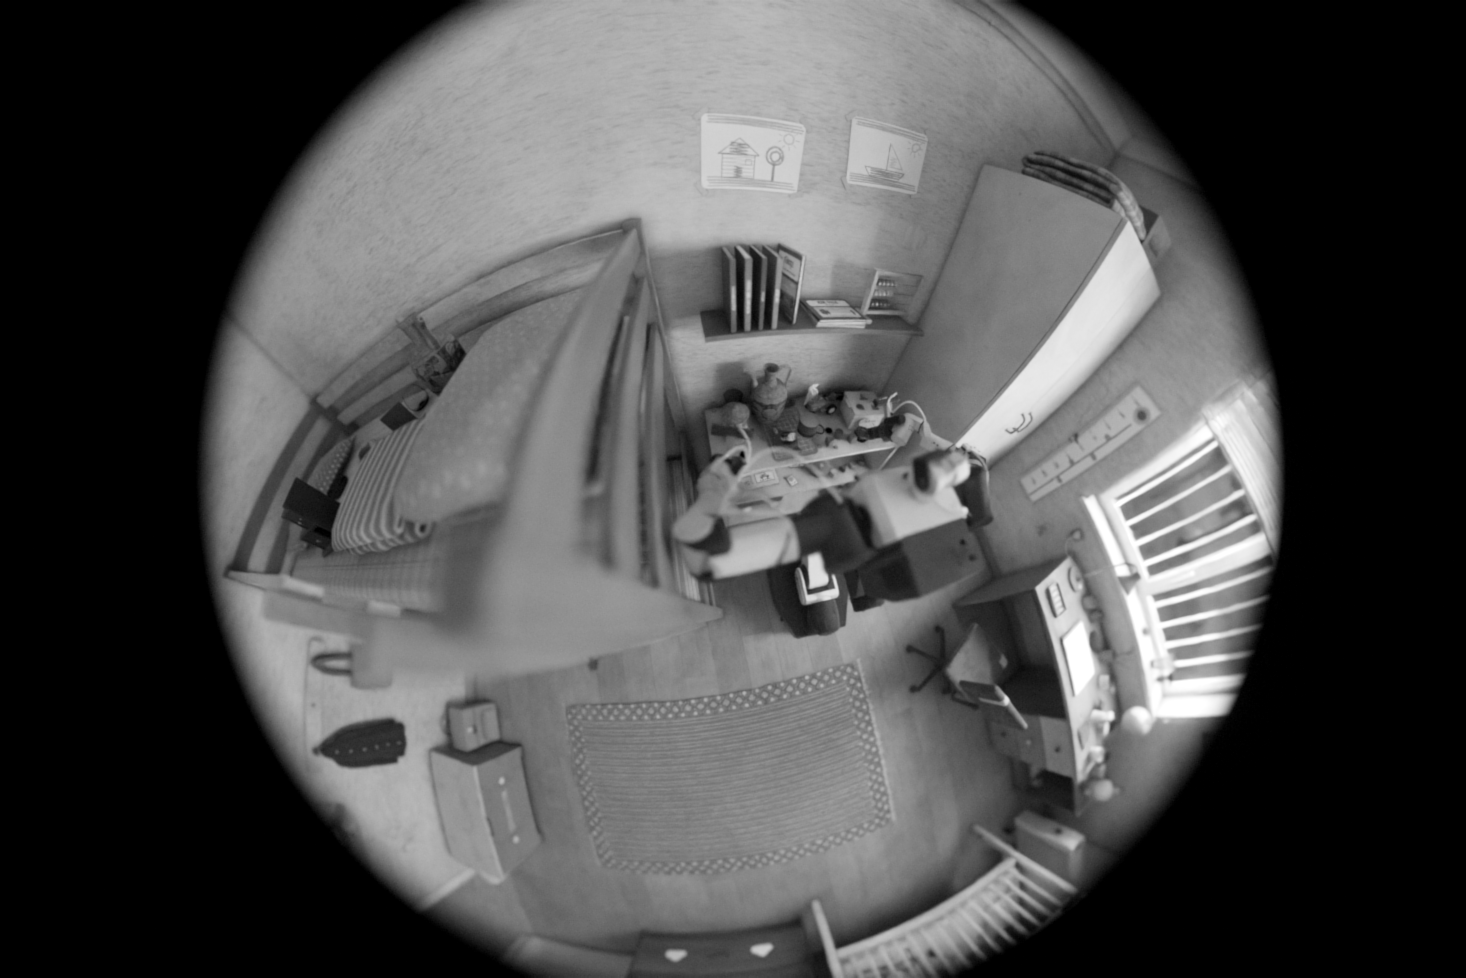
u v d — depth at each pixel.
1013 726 0.515
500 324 0.486
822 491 1.771
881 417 1.175
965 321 0.761
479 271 0.480
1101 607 0.630
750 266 0.595
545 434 0.158
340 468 0.406
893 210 0.580
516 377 0.340
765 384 1.063
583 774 0.881
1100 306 0.326
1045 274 0.390
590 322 0.250
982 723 0.956
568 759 0.924
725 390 1.226
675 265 0.693
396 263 0.301
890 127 0.343
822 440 1.203
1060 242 0.298
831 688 1.224
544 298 0.647
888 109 0.297
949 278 0.754
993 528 1.507
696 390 1.188
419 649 0.079
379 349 0.433
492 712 0.949
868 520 0.503
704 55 0.191
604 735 1.041
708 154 0.421
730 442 0.770
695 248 0.658
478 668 0.118
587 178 0.400
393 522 0.272
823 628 1.134
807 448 1.175
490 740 0.821
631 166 0.409
